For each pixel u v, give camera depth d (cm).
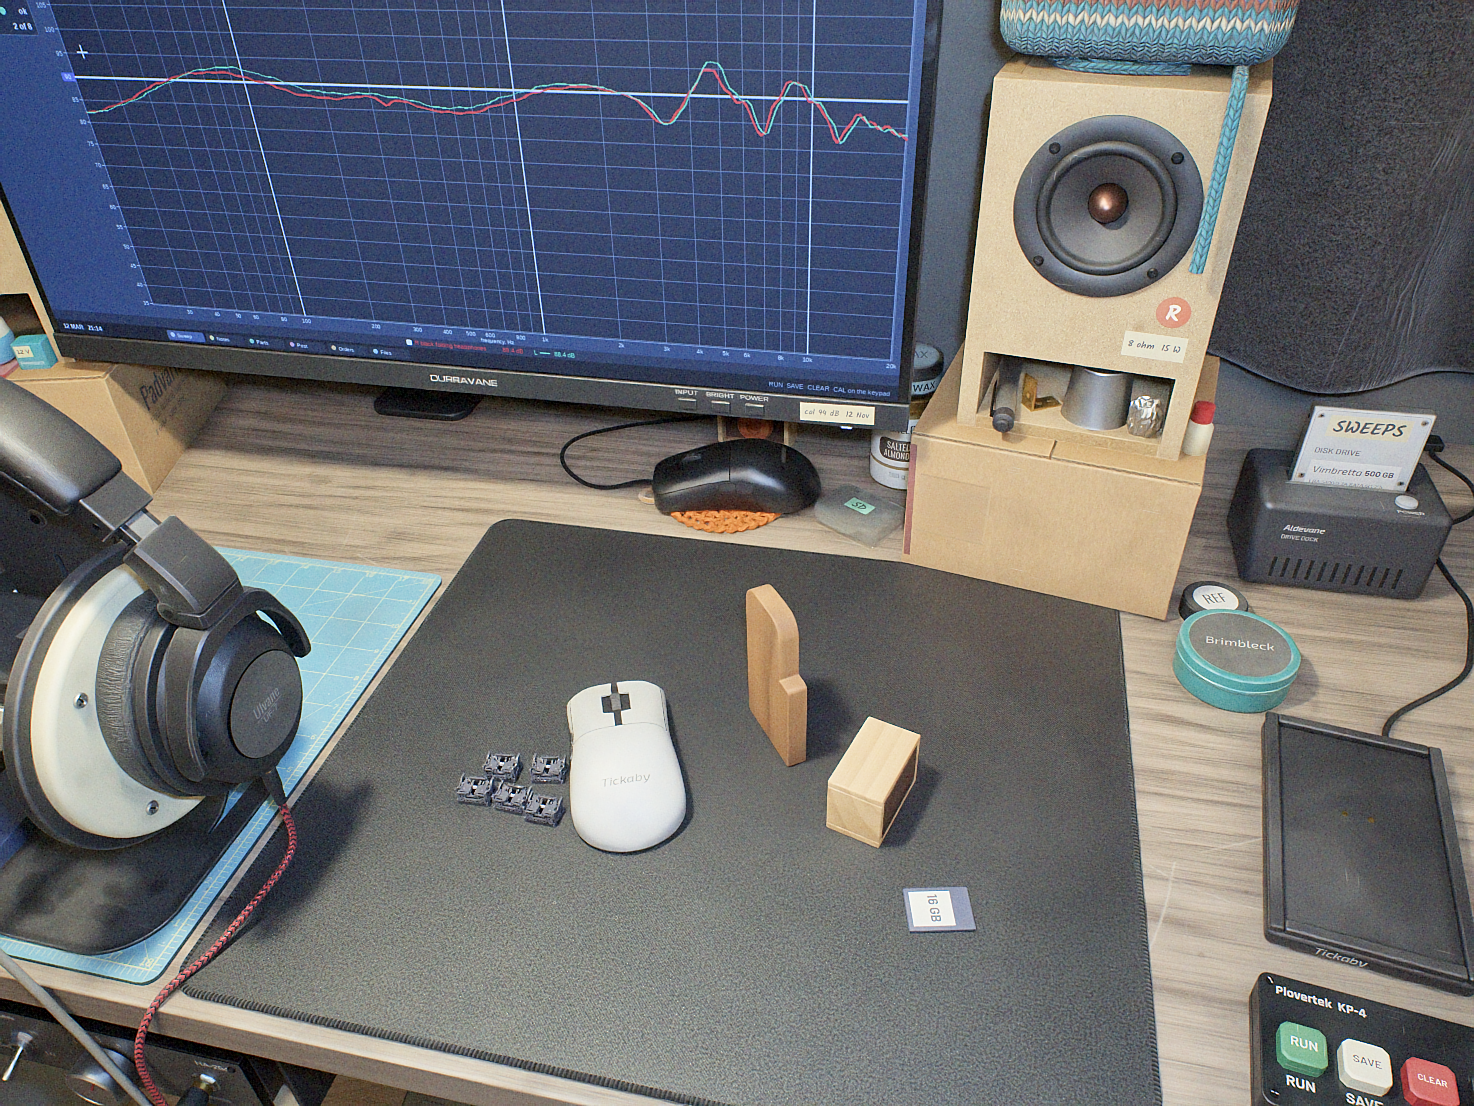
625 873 54.3
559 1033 47.6
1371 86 66.6
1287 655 62.6
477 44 58.6
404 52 59.8
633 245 63.2
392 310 69.3
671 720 62.9
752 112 57.4
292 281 69.8
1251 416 89.4
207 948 51.5
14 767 42.8
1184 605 68.8
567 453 88.0
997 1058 46.2
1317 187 71.4
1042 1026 47.3
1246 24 51.4
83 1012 51.5
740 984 49.3
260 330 72.5
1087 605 70.2
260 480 85.9
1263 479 70.1
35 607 51.0
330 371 73.0
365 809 58.1
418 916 52.6
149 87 64.4
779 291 62.8
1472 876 53.3
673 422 91.6
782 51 55.4
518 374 69.8
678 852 55.3
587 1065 46.4
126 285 72.9
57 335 76.6
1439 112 66.0
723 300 63.9
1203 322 59.3
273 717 48.3
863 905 52.5
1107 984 48.8
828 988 49.0
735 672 66.0
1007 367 70.2
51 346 79.6
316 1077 58.8
